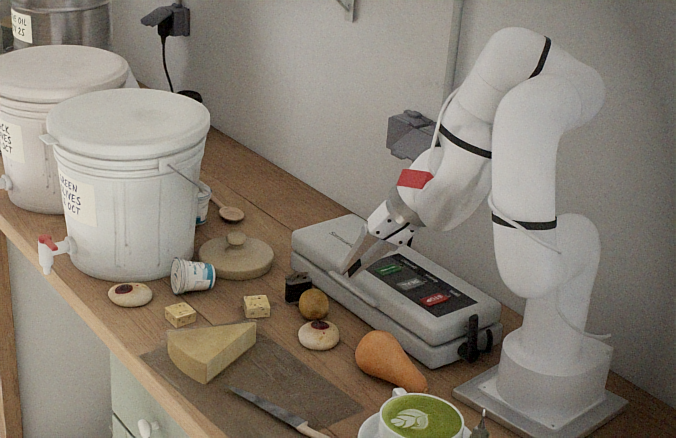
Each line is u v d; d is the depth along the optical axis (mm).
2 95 1958
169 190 1739
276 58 2193
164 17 2443
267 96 2256
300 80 2134
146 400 1656
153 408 1638
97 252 1791
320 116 2101
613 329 1563
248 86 2315
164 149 1683
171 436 1599
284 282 1810
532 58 1308
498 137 1258
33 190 2030
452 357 1574
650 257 1476
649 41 1400
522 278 1295
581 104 1262
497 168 1271
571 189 1574
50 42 2278
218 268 1812
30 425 2613
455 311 1565
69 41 2280
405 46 1830
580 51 1503
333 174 2106
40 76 1960
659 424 1455
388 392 1521
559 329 1398
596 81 1291
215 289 1787
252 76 2291
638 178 1464
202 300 1754
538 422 1429
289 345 1632
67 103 1824
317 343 1611
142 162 1685
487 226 1750
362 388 1529
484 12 1649
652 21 1389
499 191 1278
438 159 1469
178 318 1670
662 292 1471
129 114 1779
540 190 1243
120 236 1760
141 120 1754
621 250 1517
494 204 1295
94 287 1793
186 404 1493
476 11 1664
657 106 1411
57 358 2573
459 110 1395
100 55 2079
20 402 2569
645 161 1447
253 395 1500
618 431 1441
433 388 1530
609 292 1554
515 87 1253
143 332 1665
